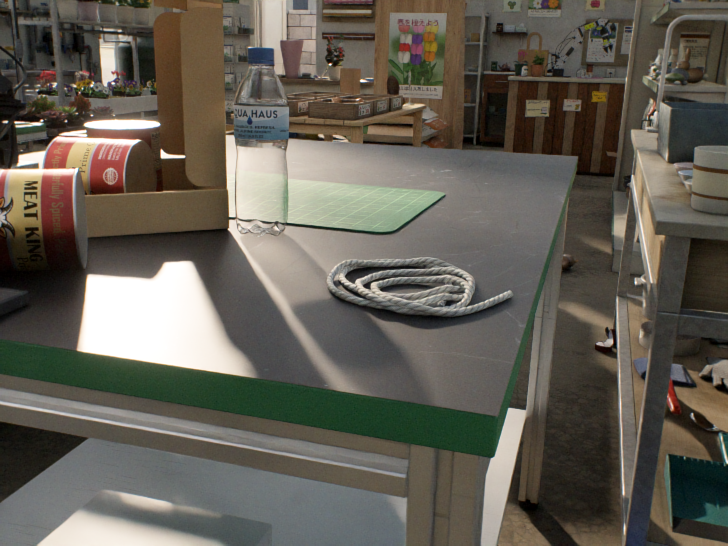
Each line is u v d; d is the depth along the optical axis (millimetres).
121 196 841
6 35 6779
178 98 1073
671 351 1261
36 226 666
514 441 1664
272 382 494
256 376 499
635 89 5302
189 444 539
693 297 1262
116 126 987
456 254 815
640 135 2493
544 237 901
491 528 1359
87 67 7849
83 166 879
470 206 1073
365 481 504
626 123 5375
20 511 1377
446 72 5555
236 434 538
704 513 1479
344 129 3487
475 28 9063
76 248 683
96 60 7973
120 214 846
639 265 3816
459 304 634
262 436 531
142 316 604
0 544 1287
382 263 755
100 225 842
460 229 931
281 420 499
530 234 914
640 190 2227
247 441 532
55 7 4107
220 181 881
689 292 1262
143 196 849
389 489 500
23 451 2033
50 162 884
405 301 618
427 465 487
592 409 2354
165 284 686
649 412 1299
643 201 2033
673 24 2519
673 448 1727
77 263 699
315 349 546
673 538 1406
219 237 861
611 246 4385
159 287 677
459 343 565
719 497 1535
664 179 1604
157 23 1037
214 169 874
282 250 812
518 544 1699
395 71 5659
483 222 973
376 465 505
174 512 1188
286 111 840
